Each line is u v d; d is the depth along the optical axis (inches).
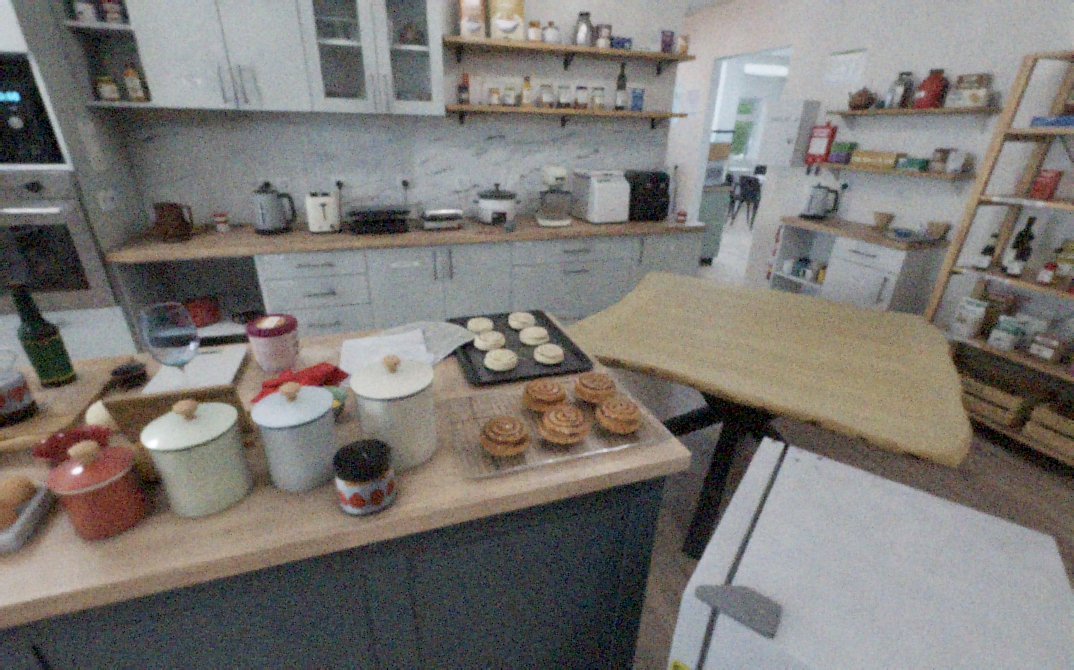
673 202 208.78
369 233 102.86
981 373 107.85
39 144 75.22
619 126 127.69
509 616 37.83
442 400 41.22
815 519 31.78
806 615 25.43
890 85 119.11
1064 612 25.92
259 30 85.89
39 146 75.31
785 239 139.76
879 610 25.79
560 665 42.88
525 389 39.27
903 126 117.36
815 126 137.75
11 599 23.42
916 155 115.35
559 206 111.82
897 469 89.22
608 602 41.40
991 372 104.12
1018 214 97.85
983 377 105.62
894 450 47.15
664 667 55.41
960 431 49.03
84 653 27.01
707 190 203.49
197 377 42.53
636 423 35.88
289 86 90.57
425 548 31.81
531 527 34.61
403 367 33.04
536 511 33.78
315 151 107.07
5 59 79.83
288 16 86.42
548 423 34.67
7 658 25.39
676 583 65.72
